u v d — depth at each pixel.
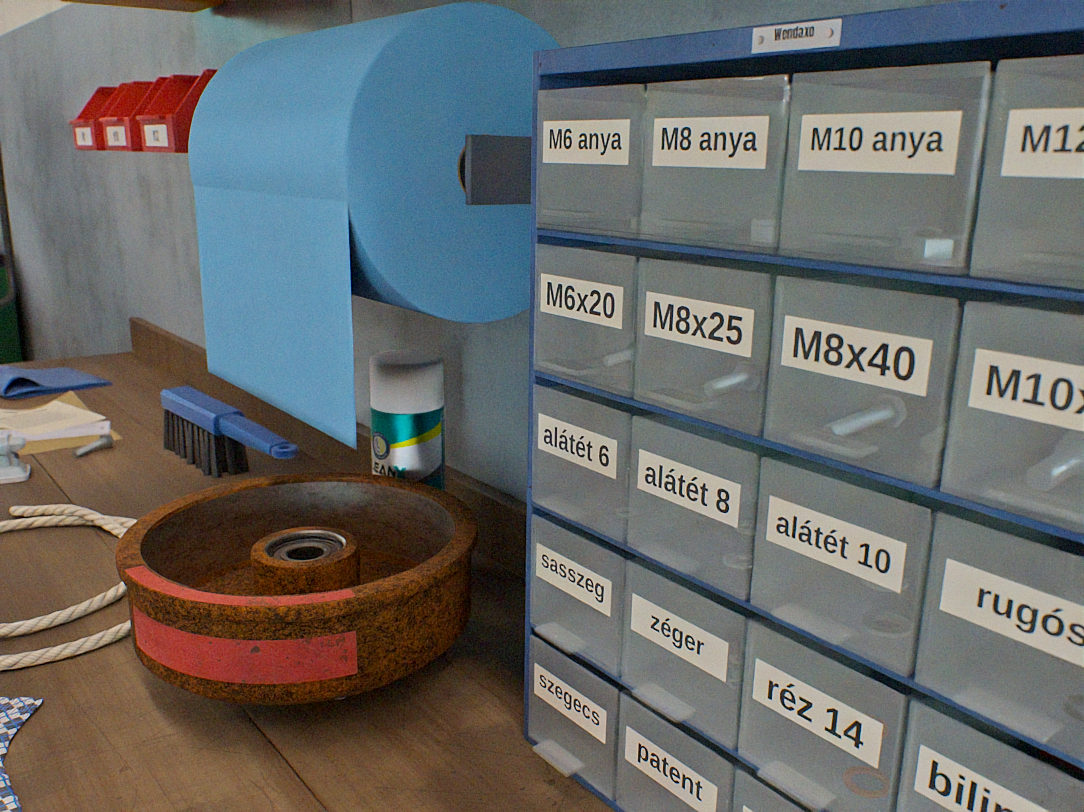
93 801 0.522
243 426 0.991
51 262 2.181
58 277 2.146
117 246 1.719
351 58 0.541
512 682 0.648
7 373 1.387
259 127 0.610
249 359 0.683
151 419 1.258
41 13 1.902
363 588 0.556
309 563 0.619
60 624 0.714
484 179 0.555
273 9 1.056
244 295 0.672
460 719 0.604
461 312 0.590
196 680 0.556
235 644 0.542
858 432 0.394
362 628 0.557
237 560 0.729
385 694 0.630
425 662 0.595
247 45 1.126
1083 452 0.341
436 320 0.889
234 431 0.994
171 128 0.874
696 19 0.591
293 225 0.589
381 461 0.778
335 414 0.583
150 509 0.945
